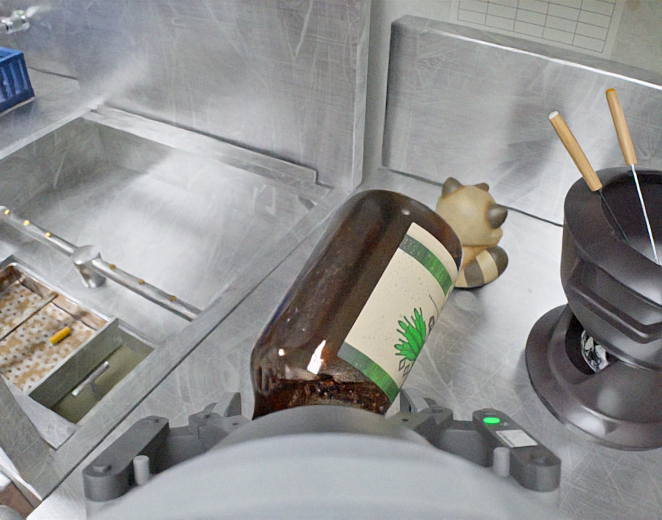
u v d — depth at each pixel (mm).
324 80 735
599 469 482
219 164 891
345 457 61
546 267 696
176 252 896
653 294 378
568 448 500
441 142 792
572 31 651
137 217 969
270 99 803
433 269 244
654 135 623
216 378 565
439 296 249
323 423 113
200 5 768
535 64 655
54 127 994
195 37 808
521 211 786
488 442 181
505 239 739
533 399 544
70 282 841
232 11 746
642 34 619
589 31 640
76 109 1051
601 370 484
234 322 625
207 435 186
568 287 404
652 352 411
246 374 570
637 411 479
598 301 389
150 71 902
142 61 898
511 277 682
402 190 826
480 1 691
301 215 907
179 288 833
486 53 681
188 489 57
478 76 705
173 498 55
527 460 152
